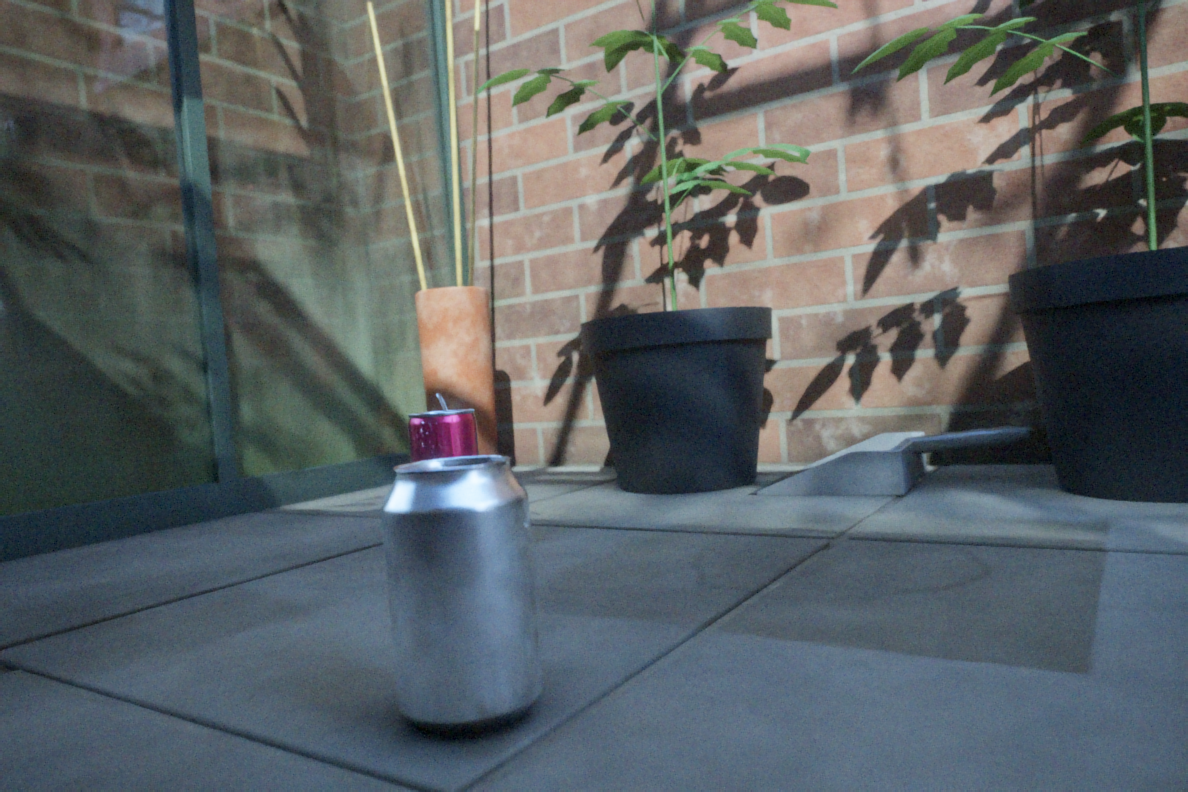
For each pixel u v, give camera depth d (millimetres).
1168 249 680
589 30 1345
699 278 1265
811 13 1144
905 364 1106
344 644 496
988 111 1031
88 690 457
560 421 1430
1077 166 982
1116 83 955
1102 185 969
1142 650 388
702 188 1253
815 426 1180
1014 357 1033
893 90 1091
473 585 343
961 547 617
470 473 350
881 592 516
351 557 761
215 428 1088
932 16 1059
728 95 1220
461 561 342
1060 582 508
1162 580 496
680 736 335
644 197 1309
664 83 1276
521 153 1438
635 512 888
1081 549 592
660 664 429
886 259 1110
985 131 1034
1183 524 636
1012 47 1011
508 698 350
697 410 976
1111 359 726
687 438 982
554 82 1390
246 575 715
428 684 345
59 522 927
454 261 1504
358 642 498
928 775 289
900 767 296
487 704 345
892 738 319
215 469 1092
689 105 1255
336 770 336
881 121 1102
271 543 866
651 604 531
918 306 1092
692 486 992
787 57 1167
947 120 1057
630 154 1318
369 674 439
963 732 319
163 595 662
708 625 487
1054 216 999
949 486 896
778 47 1173
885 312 1116
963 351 1065
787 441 1205
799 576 569
